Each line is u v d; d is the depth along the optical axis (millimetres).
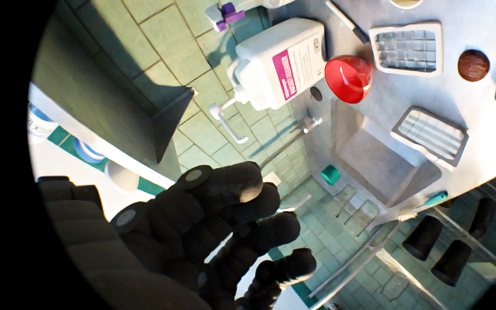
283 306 864
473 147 244
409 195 559
